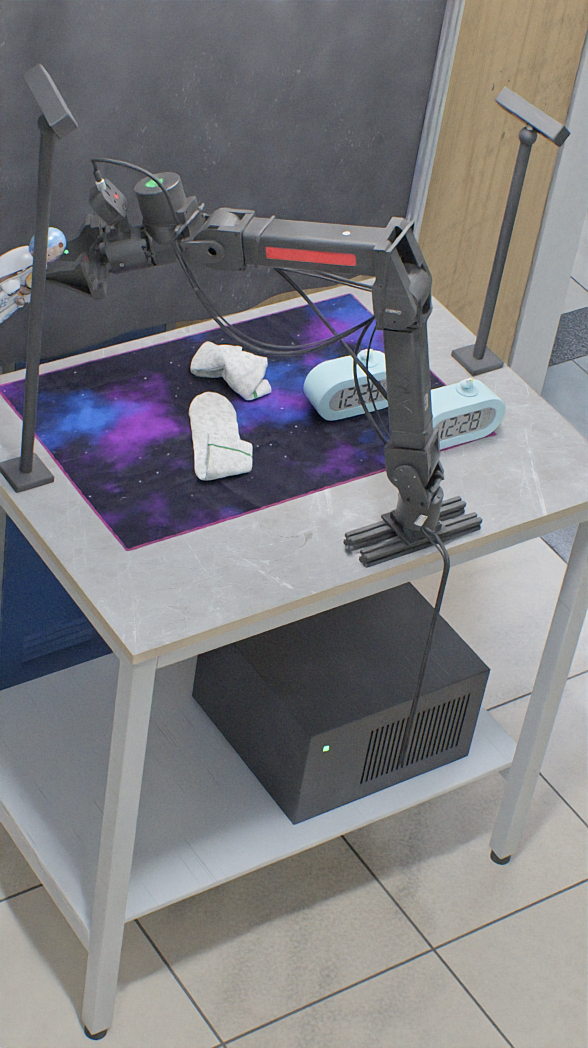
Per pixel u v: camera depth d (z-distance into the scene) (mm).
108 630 2876
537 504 3172
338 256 2813
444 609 4254
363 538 3037
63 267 2910
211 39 3087
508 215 3240
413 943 3616
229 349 3271
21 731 3553
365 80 3297
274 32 3134
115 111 3074
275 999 3494
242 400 3270
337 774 3448
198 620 2895
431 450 2988
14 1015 3408
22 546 3631
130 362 3307
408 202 3505
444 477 3192
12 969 3474
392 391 2910
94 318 3297
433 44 3321
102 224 2953
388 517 3065
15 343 3250
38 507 3028
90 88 3019
